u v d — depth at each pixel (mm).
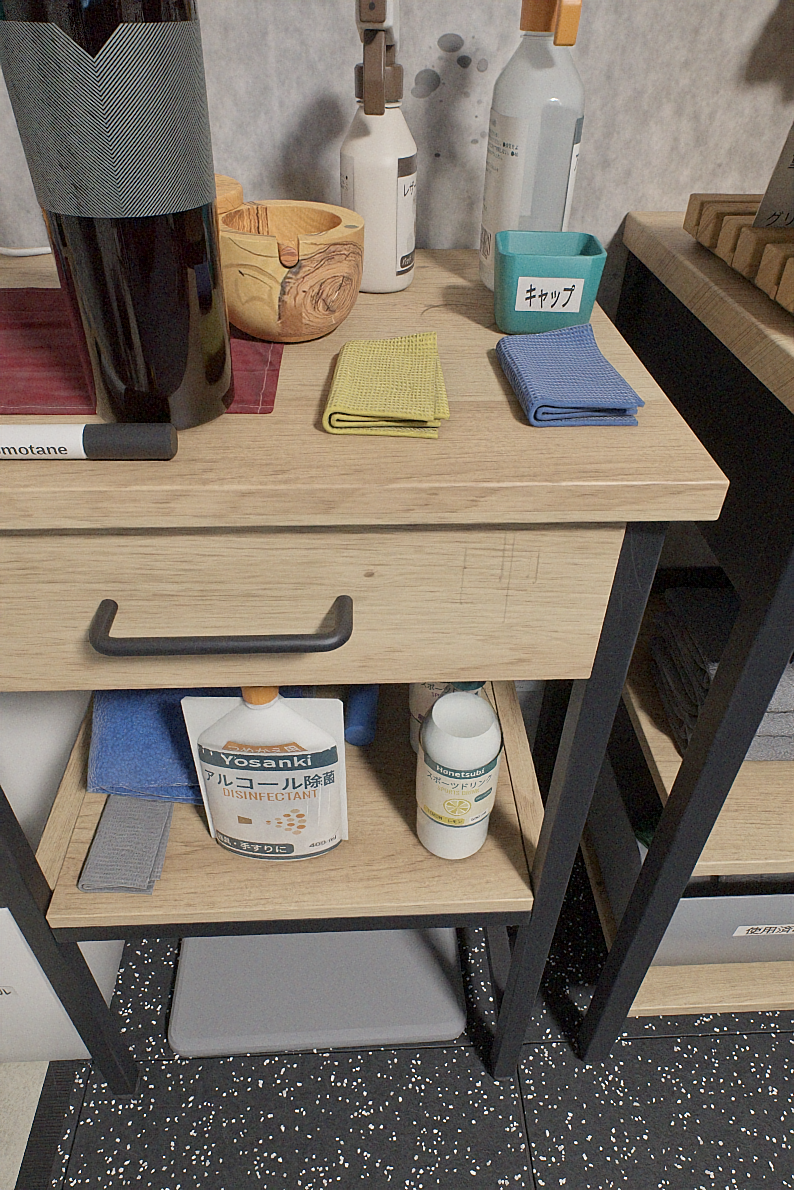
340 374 439
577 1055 930
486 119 645
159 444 377
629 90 637
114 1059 818
